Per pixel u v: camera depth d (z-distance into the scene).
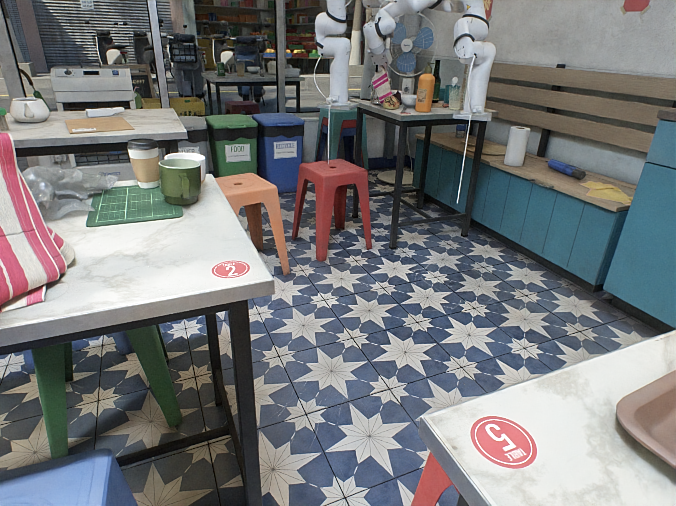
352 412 1.400
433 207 3.127
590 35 2.302
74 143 1.513
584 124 2.346
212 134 2.975
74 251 0.689
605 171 2.334
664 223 1.697
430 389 1.502
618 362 0.516
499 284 2.163
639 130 2.105
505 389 0.471
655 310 1.778
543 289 2.131
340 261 2.337
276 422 1.356
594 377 0.492
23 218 0.609
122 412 1.374
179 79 6.280
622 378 0.492
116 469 0.737
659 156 1.678
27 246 0.605
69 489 0.664
